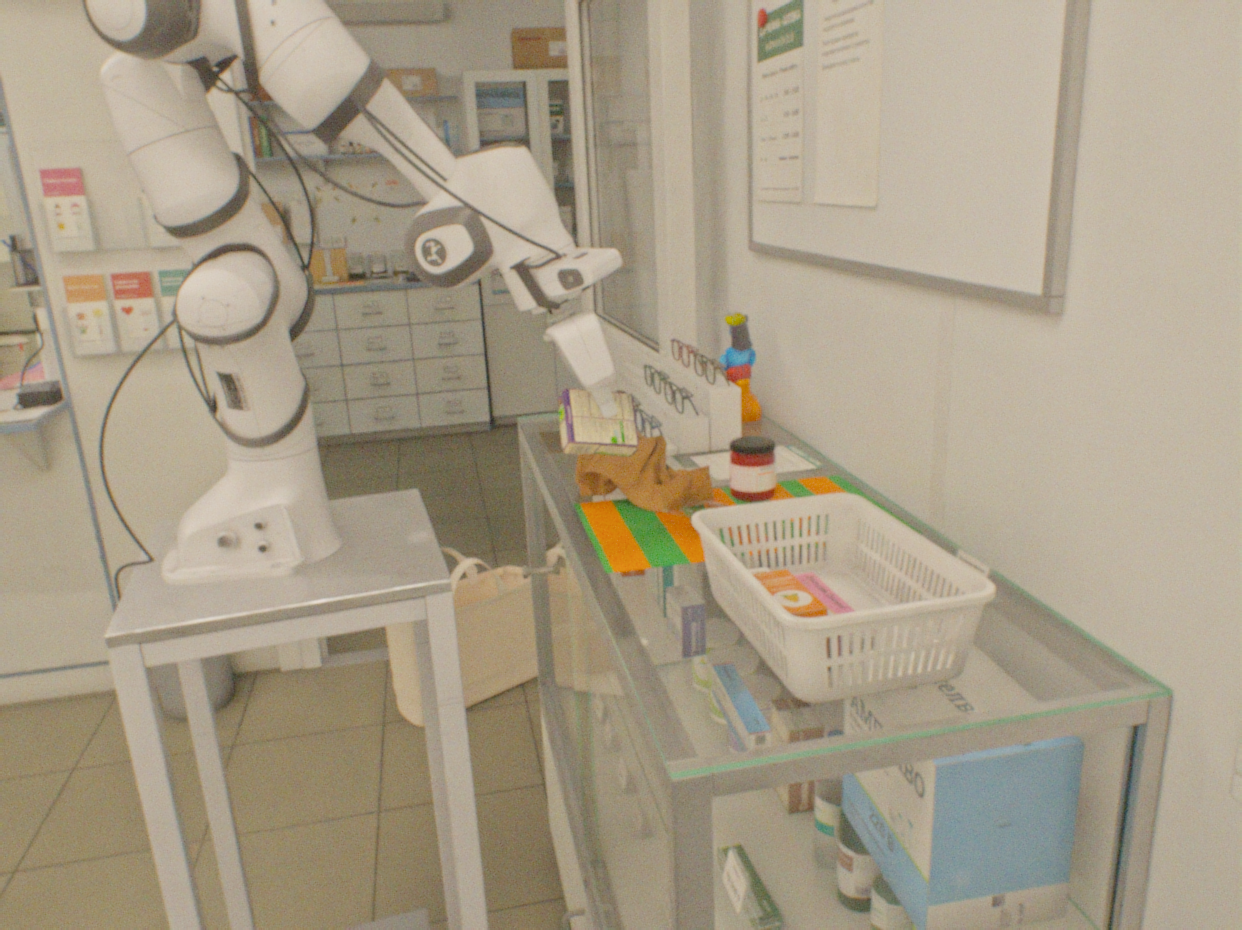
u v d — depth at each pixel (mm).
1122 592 893
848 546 1088
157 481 2794
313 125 1061
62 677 2897
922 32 1114
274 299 1112
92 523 2789
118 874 2142
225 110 2530
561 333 1022
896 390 1291
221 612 1105
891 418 1314
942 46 1076
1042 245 939
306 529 1228
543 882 2060
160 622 1086
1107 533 905
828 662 817
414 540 1299
